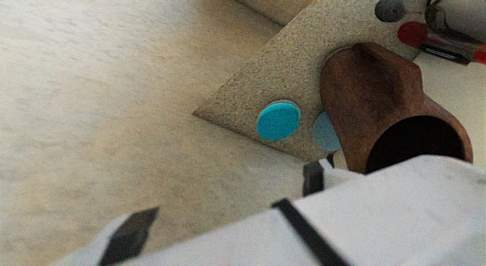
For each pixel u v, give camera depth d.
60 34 0.237
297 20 0.267
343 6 0.285
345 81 0.173
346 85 0.167
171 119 0.214
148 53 0.292
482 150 0.181
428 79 0.257
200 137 0.213
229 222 0.158
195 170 0.180
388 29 0.302
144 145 0.176
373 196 0.056
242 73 0.248
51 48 0.214
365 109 0.128
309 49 0.270
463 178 0.061
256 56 0.253
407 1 0.312
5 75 0.167
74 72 0.203
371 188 0.060
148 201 0.144
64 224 0.115
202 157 0.194
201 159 0.192
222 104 0.241
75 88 0.189
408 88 0.118
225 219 0.159
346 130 0.127
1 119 0.141
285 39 0.262
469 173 0.061
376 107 0.125
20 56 0.188
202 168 0.185
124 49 0.272
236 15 0.784
